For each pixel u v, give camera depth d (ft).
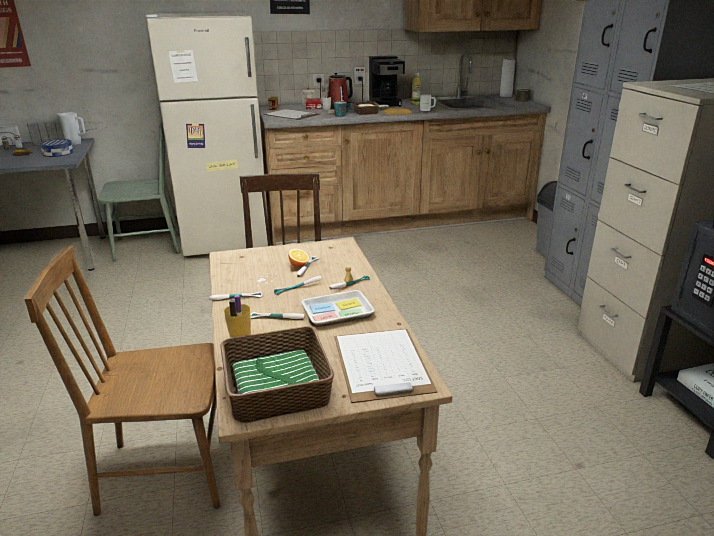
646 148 8.057
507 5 13.527
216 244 13.034
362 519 6.690
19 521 6.677
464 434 7.960
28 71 12.562
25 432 8.018
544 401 8.592
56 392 8.812
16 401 8.622
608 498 6.957
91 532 6.539
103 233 14.182
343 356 5.418
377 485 7.147
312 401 4.700
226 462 7.501
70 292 6.383
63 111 13.068
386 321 6.015
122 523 6.648
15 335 10.266
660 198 7.907
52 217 13.993
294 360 5.175
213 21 11.090
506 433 7.976
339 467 7.417
